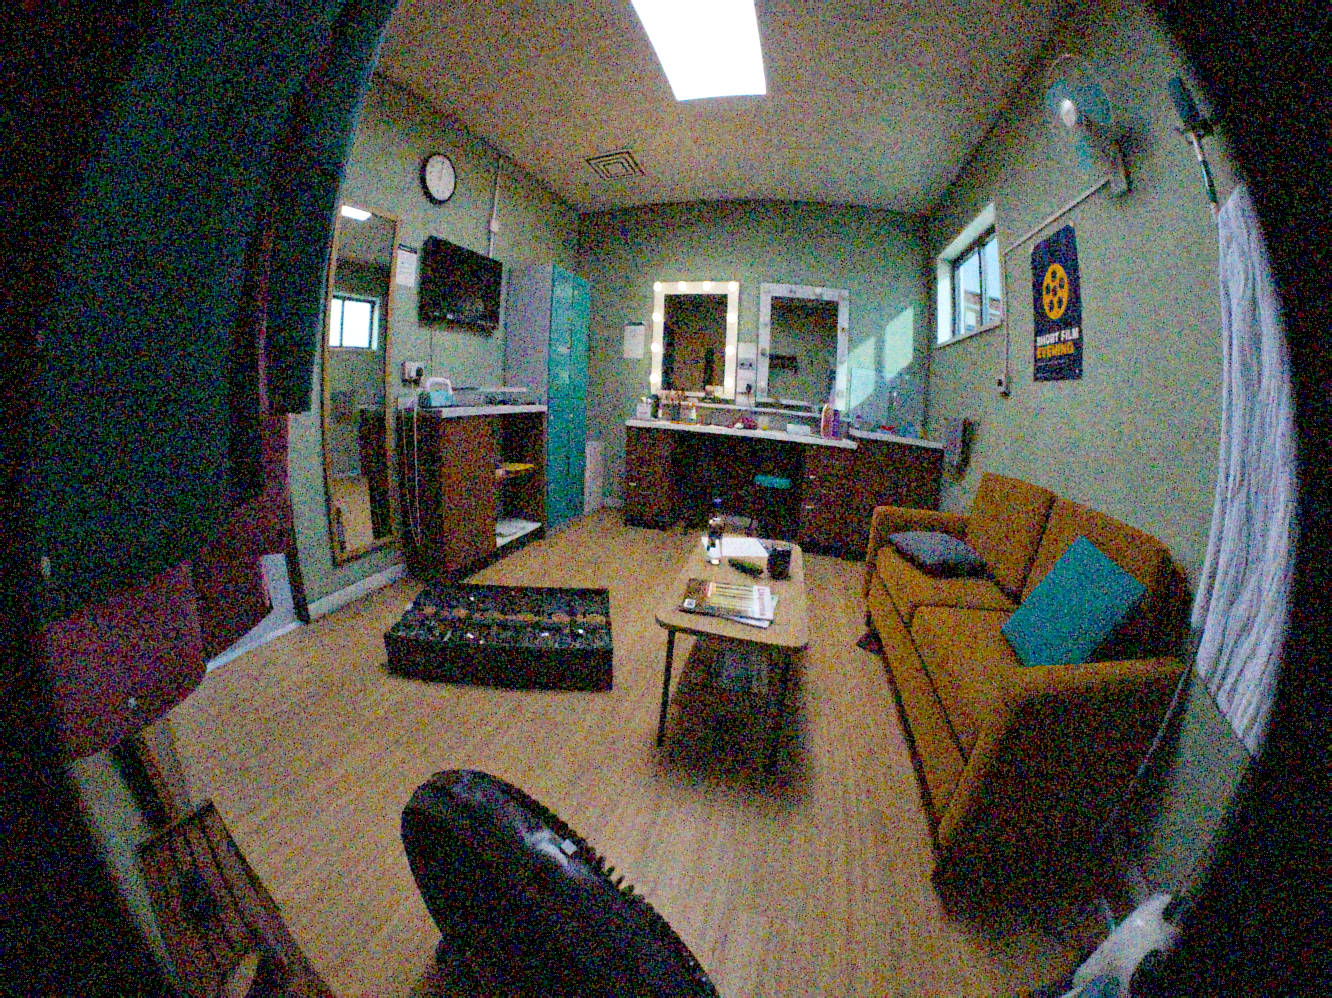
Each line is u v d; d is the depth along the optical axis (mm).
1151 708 326
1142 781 318
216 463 132
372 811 749
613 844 850
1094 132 465
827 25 1155
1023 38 622
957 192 1985
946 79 1168
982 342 1895
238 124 85
